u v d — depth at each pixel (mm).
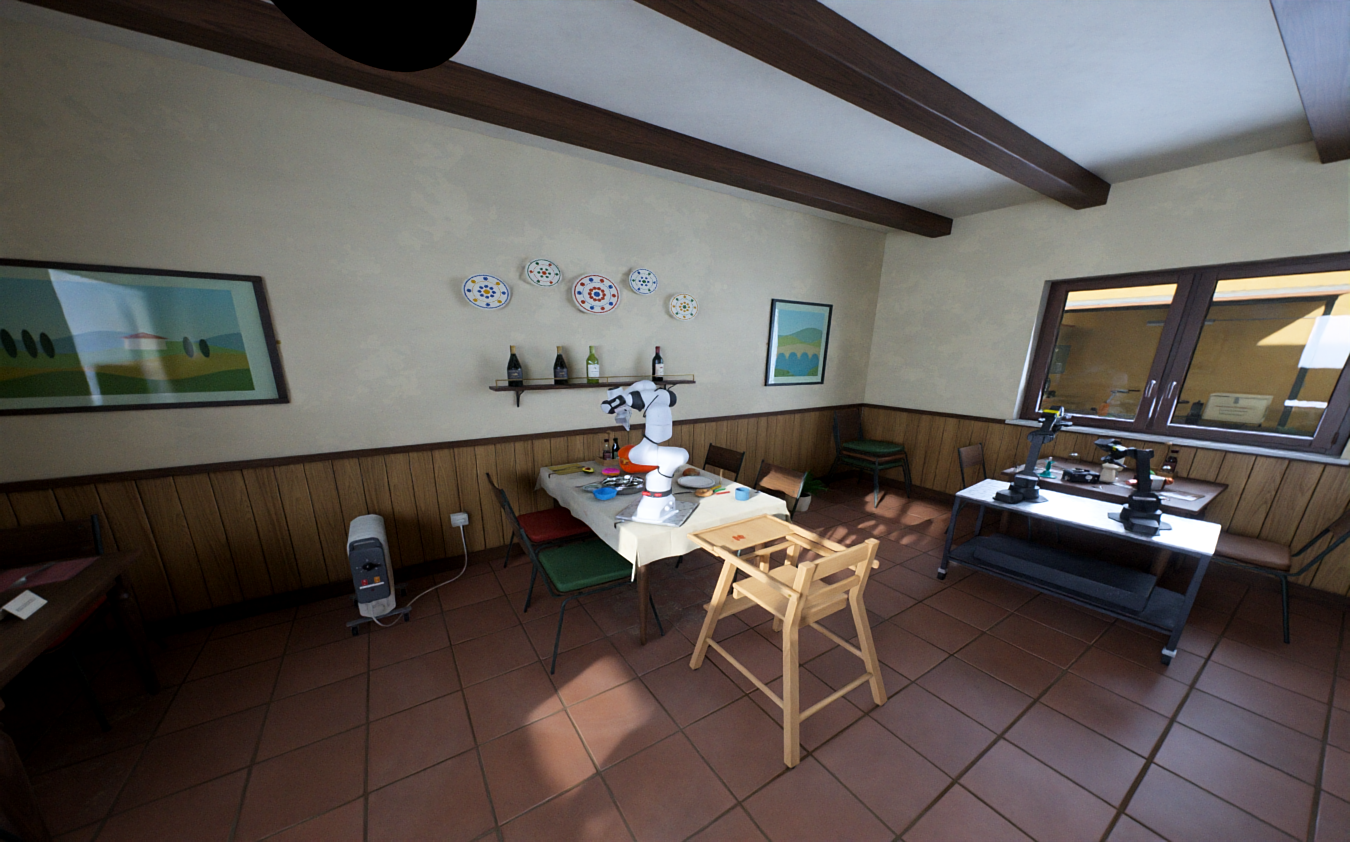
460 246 2257
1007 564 2350
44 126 1521
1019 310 3248
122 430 1788
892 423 4185
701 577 2563
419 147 2075
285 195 1875
